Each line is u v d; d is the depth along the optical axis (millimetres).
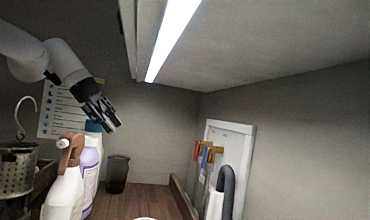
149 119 853
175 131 884
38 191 613
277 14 183
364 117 245
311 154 307
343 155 261
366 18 172
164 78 638
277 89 406
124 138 831
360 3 154
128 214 586
